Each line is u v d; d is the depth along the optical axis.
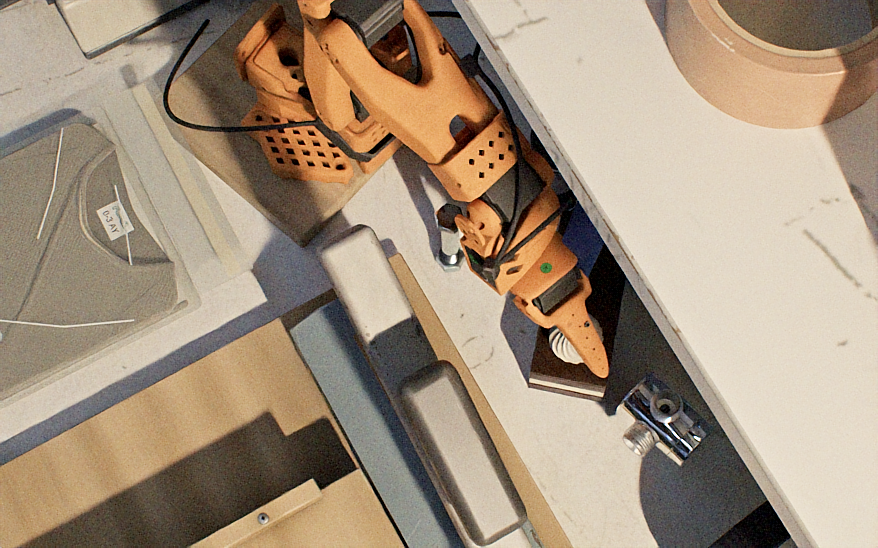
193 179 1.139
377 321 0.852
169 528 1.062
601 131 0.645
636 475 1.085
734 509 1.076
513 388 1.107
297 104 1.102
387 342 0.855
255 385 1.093
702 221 0.631
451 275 1.135
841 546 0.588
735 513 1.076
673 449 1.040
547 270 1.005
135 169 1.165
